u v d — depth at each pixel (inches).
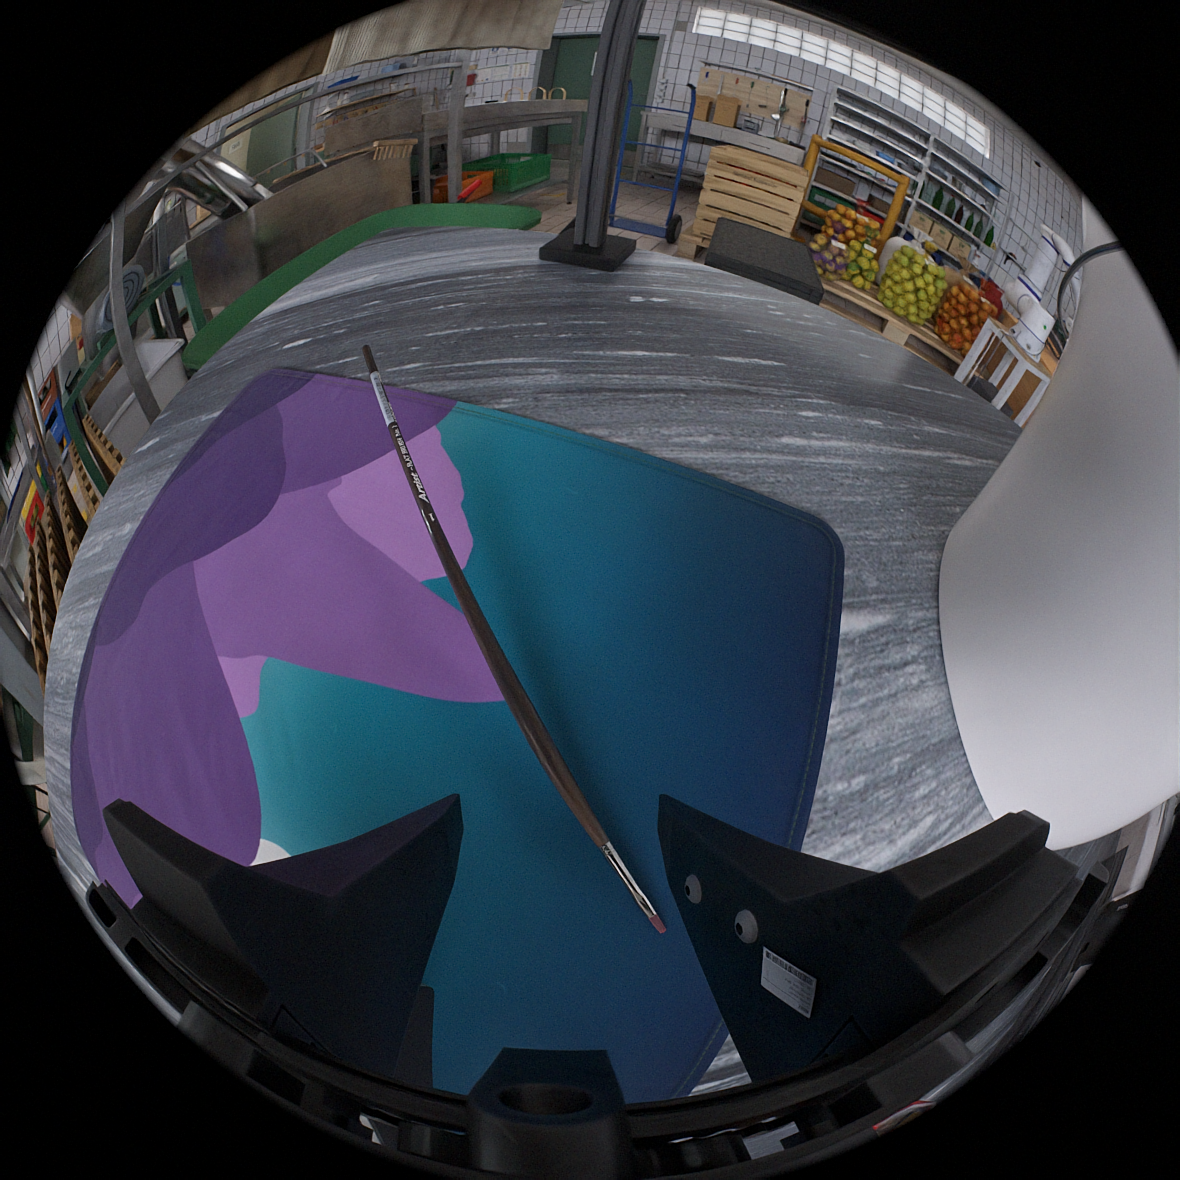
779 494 7.70
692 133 93.43
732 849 2.66
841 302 83.10
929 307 68.64
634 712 5.62
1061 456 3.68
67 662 4.05
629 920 4.38
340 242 34.95
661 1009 3.77
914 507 8.09
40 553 8.33
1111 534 2.63
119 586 5.27
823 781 5.41
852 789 5.37
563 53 80.49
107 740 3.83
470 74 85.60
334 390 7.97
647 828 4.95
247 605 5.63
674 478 7.49
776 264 48.62
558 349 9.10
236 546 6.07
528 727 5.05
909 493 8.27
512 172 75.23
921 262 60.21
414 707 5.34
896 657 6.40
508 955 4.01
